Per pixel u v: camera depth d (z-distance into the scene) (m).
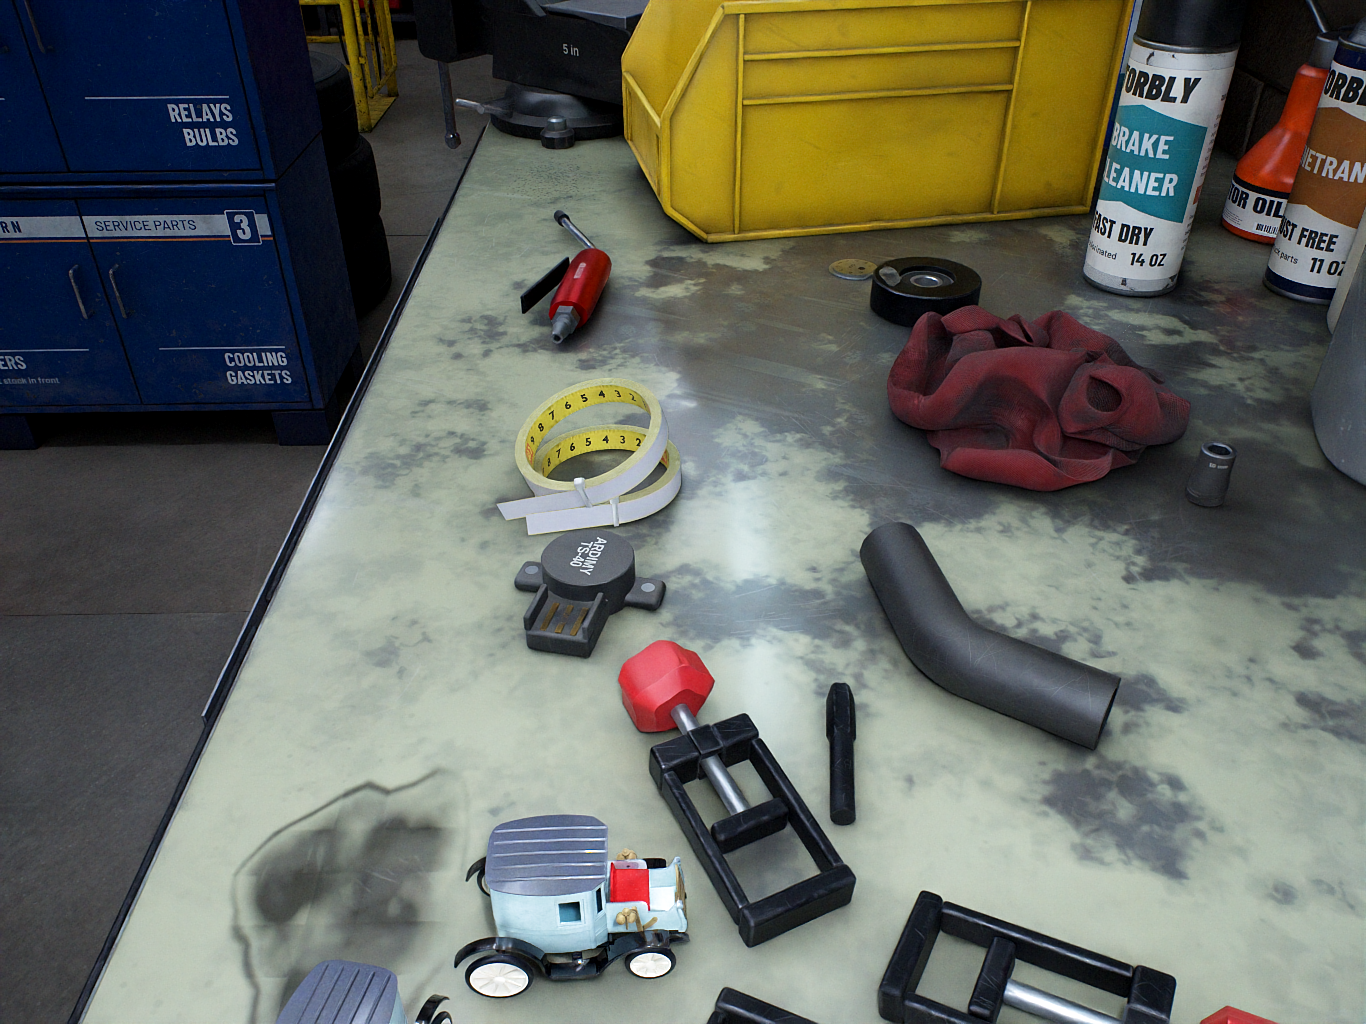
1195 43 0.702
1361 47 0.703
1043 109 0.892
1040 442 0.589
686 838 0.402
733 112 0.844
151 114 2.048
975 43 0.844
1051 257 0.865
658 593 0.510
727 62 0.823
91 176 2.112
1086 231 0.911
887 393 0.641
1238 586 0.522
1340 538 0.554
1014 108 0.886
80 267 2.215
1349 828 0.405
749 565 0.538
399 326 0.767
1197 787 0.421
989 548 0.548
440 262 0.864
